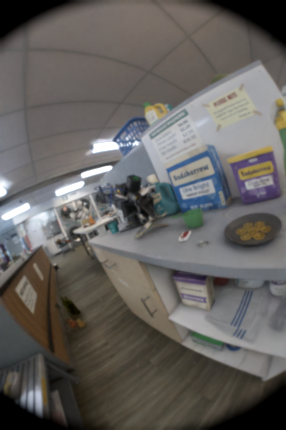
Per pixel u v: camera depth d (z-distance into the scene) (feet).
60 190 15.152
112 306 4.340
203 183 1.581
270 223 0.654
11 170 4.564
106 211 22.347
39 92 1.943
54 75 1.676
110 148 8.727
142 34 1.181
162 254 1.104
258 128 0.993
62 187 14.806
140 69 2.622
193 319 1.416
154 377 1.303
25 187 7.434
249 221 0.860
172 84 3.759
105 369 1.657
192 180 1.695
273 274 0.380
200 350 1.464
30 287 3.032
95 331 3.142
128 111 5.311
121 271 2.140
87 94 3.133
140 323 3.157
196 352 1.623
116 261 2.094
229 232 0.876
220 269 0.648
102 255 2.648
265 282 1.219
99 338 2.810
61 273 9.706
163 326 2.004
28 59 0.800
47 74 1.517
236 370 0.786
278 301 0.802
